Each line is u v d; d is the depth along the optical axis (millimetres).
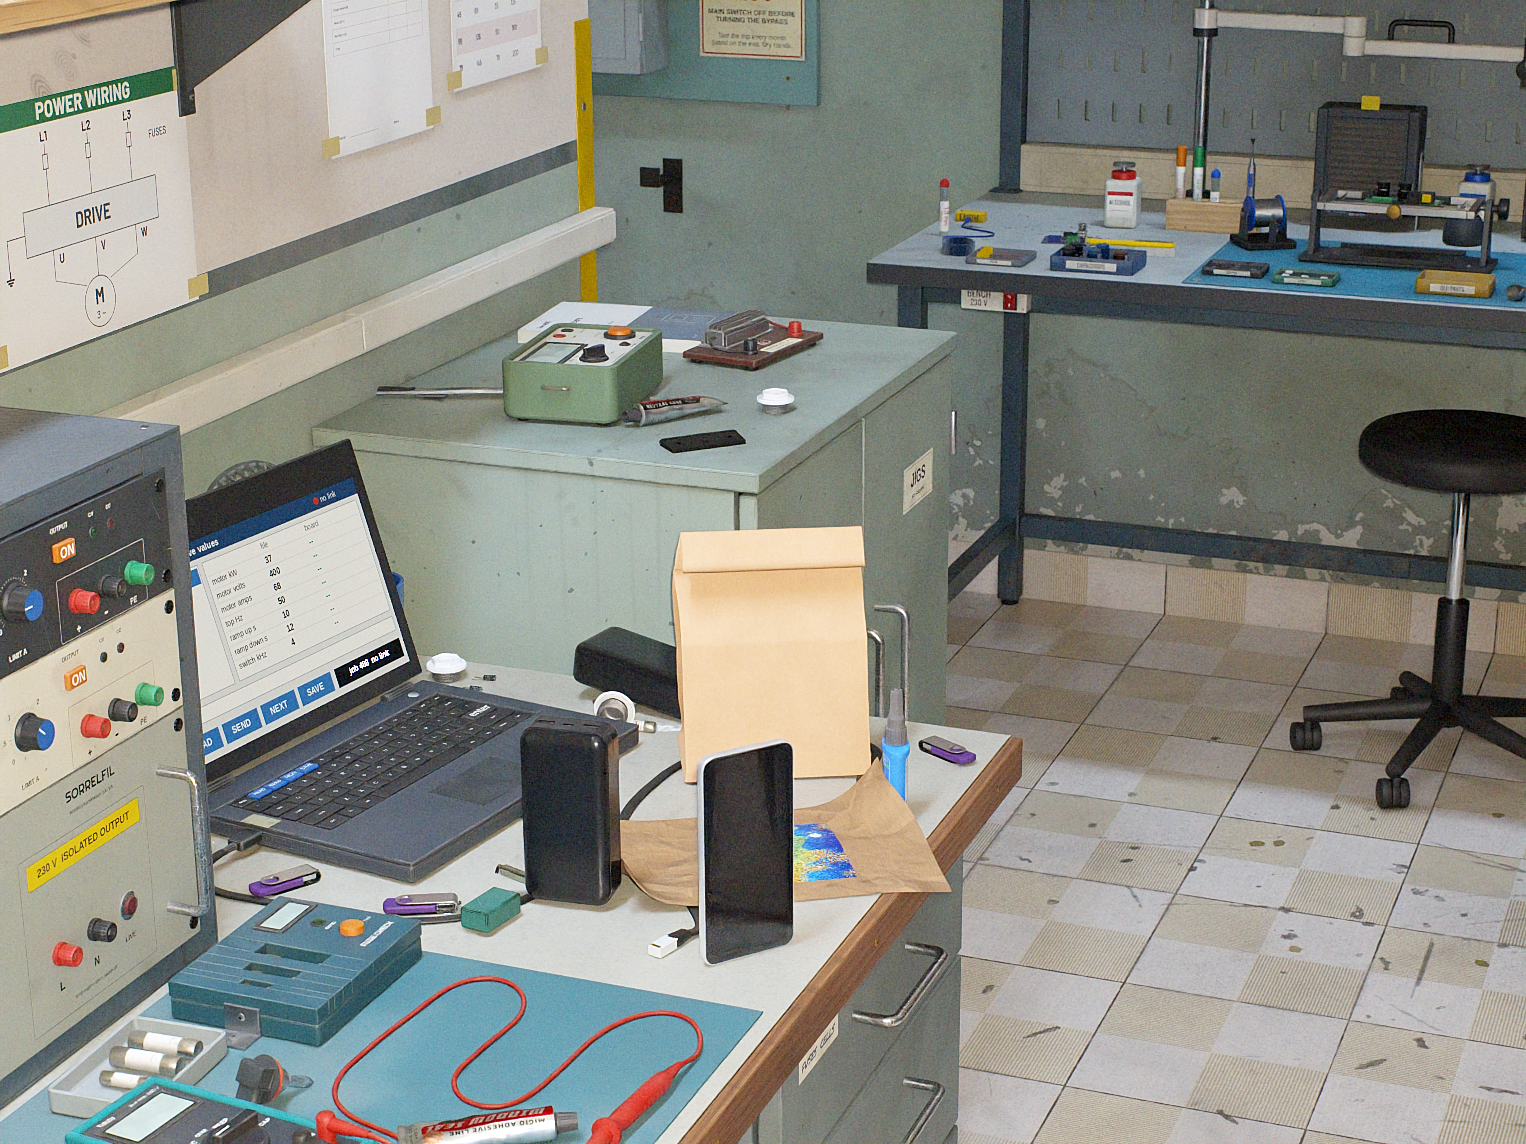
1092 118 4898
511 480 2592
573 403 2640
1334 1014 3610
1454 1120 3344
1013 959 3769
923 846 2170
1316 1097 3400
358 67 2663
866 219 5138
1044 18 4876
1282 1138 3305
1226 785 4355
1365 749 4498
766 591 2297
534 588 2618
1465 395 4822
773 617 2294
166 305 2397
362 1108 1784
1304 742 4471
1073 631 5059
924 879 2124
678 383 2810
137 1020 1870
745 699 2295
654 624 2581
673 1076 1805
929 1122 2362
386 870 2123
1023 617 5135
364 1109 1783
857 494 2774
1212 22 4640
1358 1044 3531
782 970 1976
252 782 2263
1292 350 4913
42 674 1773
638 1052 1855
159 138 2358
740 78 5110
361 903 2087
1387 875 4026
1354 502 4954
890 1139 2255
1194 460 5042
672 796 2284
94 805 1846
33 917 1794
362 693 2417
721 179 5222
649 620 2582
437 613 2668
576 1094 1801
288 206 2578
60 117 2223
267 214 2545
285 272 2586
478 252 2956
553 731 2034
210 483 2504
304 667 2360
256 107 2506
